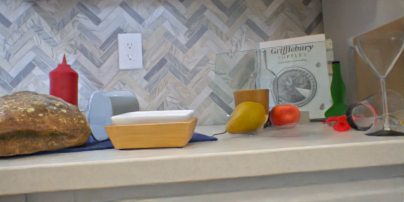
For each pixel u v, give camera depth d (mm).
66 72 808
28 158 376
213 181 375
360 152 353
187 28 995
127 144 409
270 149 345
